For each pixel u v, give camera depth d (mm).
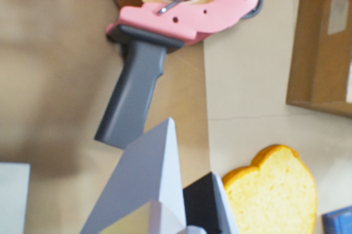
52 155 371
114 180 120
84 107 383
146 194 94
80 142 380
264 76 452
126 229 73
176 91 415
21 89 364
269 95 453
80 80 382
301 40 452
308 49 437
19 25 366
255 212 417
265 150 437
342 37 385
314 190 443
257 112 447
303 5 461
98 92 388
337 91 378
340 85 375
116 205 101
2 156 357
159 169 103
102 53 390
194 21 357
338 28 393
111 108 350
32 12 370
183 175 414
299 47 453
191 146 418
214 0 371
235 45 441
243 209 412
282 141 457
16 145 361
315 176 470
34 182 365
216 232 123
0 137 357
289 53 465
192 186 151
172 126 138
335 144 482
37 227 364
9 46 362
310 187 442
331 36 400
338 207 480
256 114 447
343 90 371
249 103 444
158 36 356
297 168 436
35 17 371
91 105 385
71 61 380
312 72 423
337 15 397
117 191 110
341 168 484
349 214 458
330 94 386
